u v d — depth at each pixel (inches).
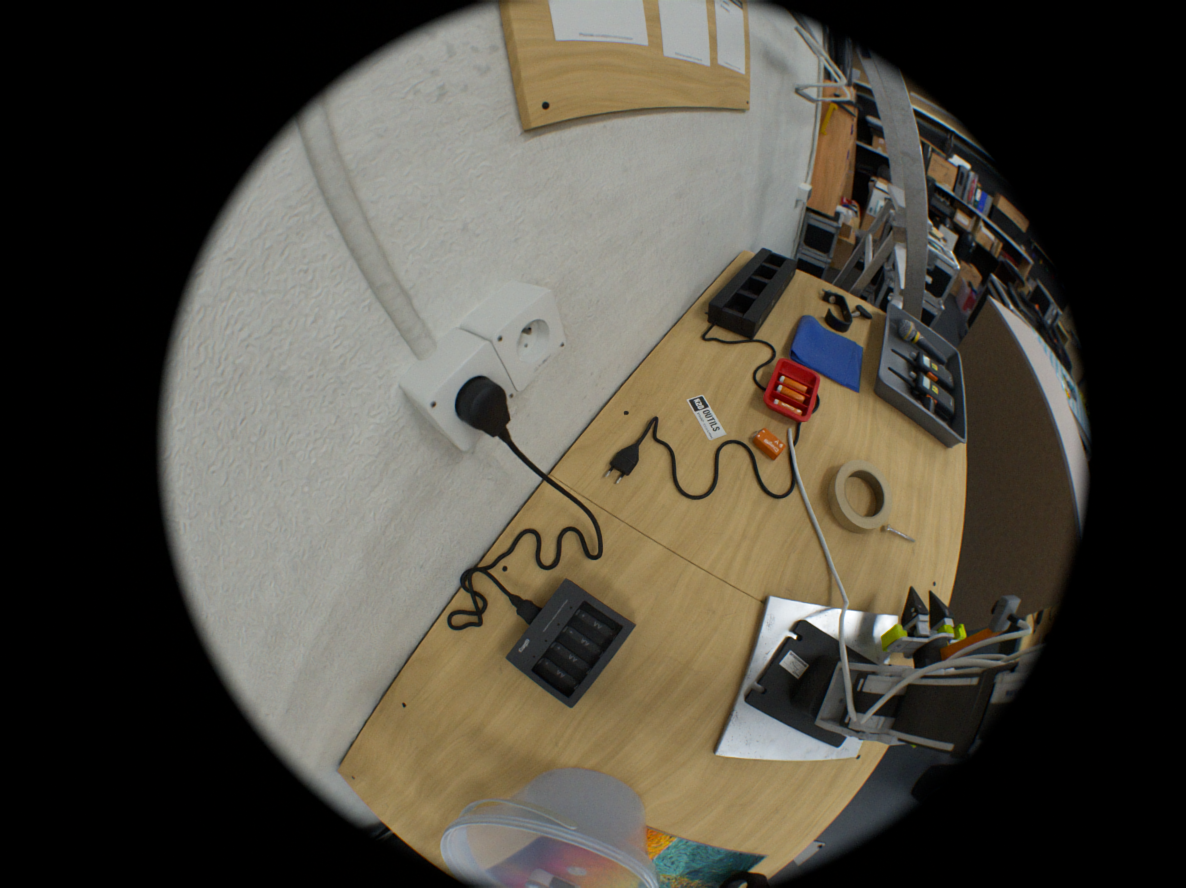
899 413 19.56
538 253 11.07
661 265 19.33
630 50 6.15
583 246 12.85
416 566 12.92
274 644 5.66
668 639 14.43
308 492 6.95
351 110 2.44
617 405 21.46
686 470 18.87
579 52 5.19
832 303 25.93
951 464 16.95
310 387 6.06
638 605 15.42
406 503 11.15
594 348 17.90
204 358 2.51
